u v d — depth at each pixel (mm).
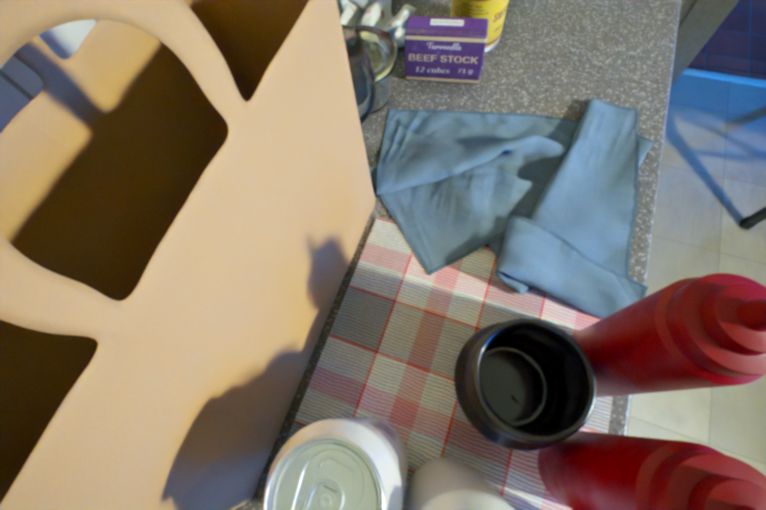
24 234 197
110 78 216
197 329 182
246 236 199
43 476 126
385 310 370
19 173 187
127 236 257
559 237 369
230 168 171
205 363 197
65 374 243
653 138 418
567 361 274
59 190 207
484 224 387
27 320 107
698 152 1420
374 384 344
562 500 272
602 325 261
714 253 1270
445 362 346
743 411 1090
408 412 333
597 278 360
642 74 453
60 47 378
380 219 409
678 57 1402
